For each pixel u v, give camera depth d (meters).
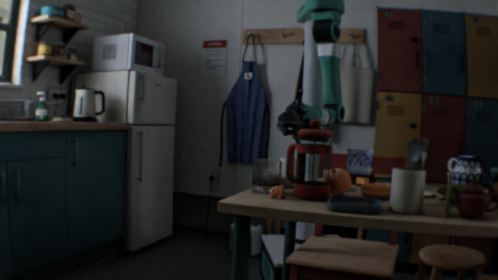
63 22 2.388
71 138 2.077
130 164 2.572
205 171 3.284
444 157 2.320
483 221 0.820
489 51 2.166
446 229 0.814
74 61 2.521
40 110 1.986
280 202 1.025
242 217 1.014
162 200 2.951
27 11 2.256
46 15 2.235
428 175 2.362
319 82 2.091
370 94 2.736
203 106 3.259
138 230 2.668
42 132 1.865
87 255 2.326
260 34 3.039
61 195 2.023
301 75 2.807
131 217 2.596
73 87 2.726
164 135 2.923
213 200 3.411
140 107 2.608
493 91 2.177
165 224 3.008
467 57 2.225
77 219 2.152
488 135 2.207
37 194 1.851
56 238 1.987
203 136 3.273
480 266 1.345
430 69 2.319
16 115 2.286
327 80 1.959
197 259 2.687
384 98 2.436
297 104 1.659
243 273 1.028
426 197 1.136
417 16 2.321
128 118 2.560
